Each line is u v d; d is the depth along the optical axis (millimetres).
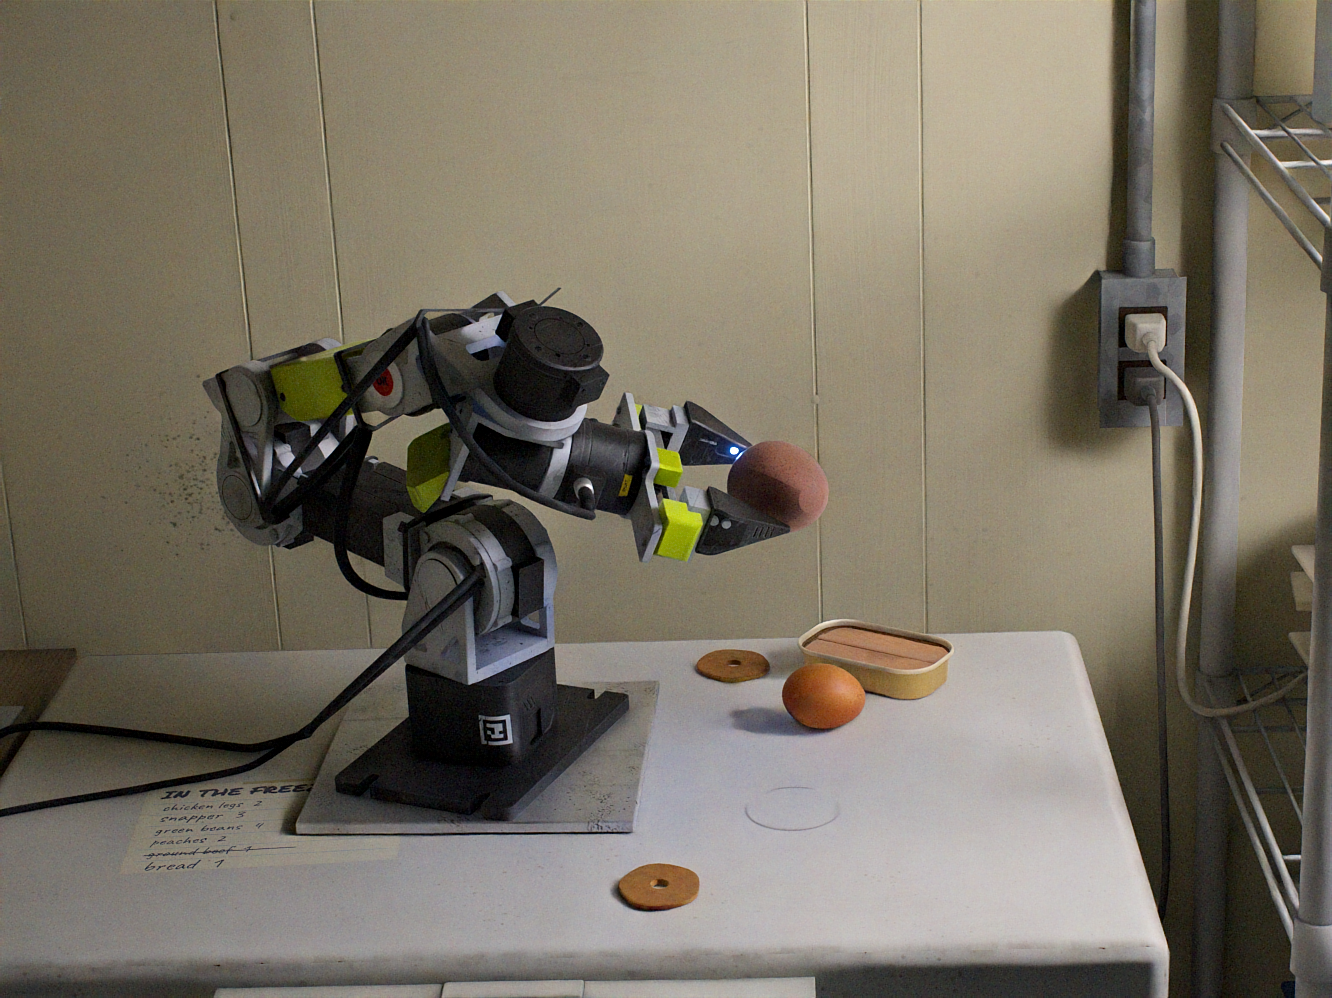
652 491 1543
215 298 1872
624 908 1470
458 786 1590
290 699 1772
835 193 1828
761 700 1736
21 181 1848
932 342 1863
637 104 1812
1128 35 1782
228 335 1881
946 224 1833
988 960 1415
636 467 1555
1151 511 1901
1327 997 1567
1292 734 1958
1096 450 1886
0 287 1875
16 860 1560
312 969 1434
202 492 1924
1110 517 1904
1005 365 1867
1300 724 1955
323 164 1835
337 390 1611
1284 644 1933
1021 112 1803
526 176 1832
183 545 1939
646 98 1810
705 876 1502
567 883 1502
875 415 1883
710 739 1680
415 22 1798
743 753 1658
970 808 1570
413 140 1826
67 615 1963
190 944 1453
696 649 1824
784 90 1804
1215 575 1876
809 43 1792
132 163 1840
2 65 1819
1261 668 1919
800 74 1800
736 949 1425
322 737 1710
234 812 1608
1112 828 1537
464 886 1504
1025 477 1895
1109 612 1929
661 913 1463
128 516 1933
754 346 1869
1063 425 1881
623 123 1817
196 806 1619
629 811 1567
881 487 1902
